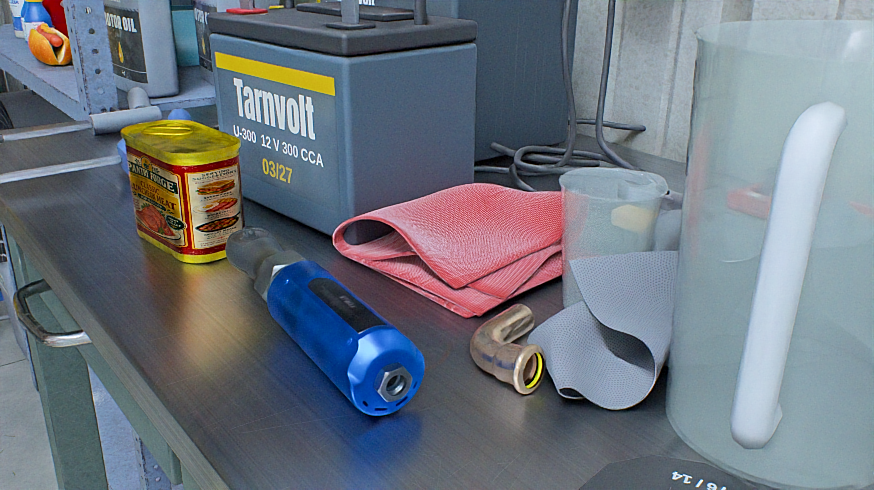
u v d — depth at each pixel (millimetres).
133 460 1548
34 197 694
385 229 605
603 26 877
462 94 621
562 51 731
